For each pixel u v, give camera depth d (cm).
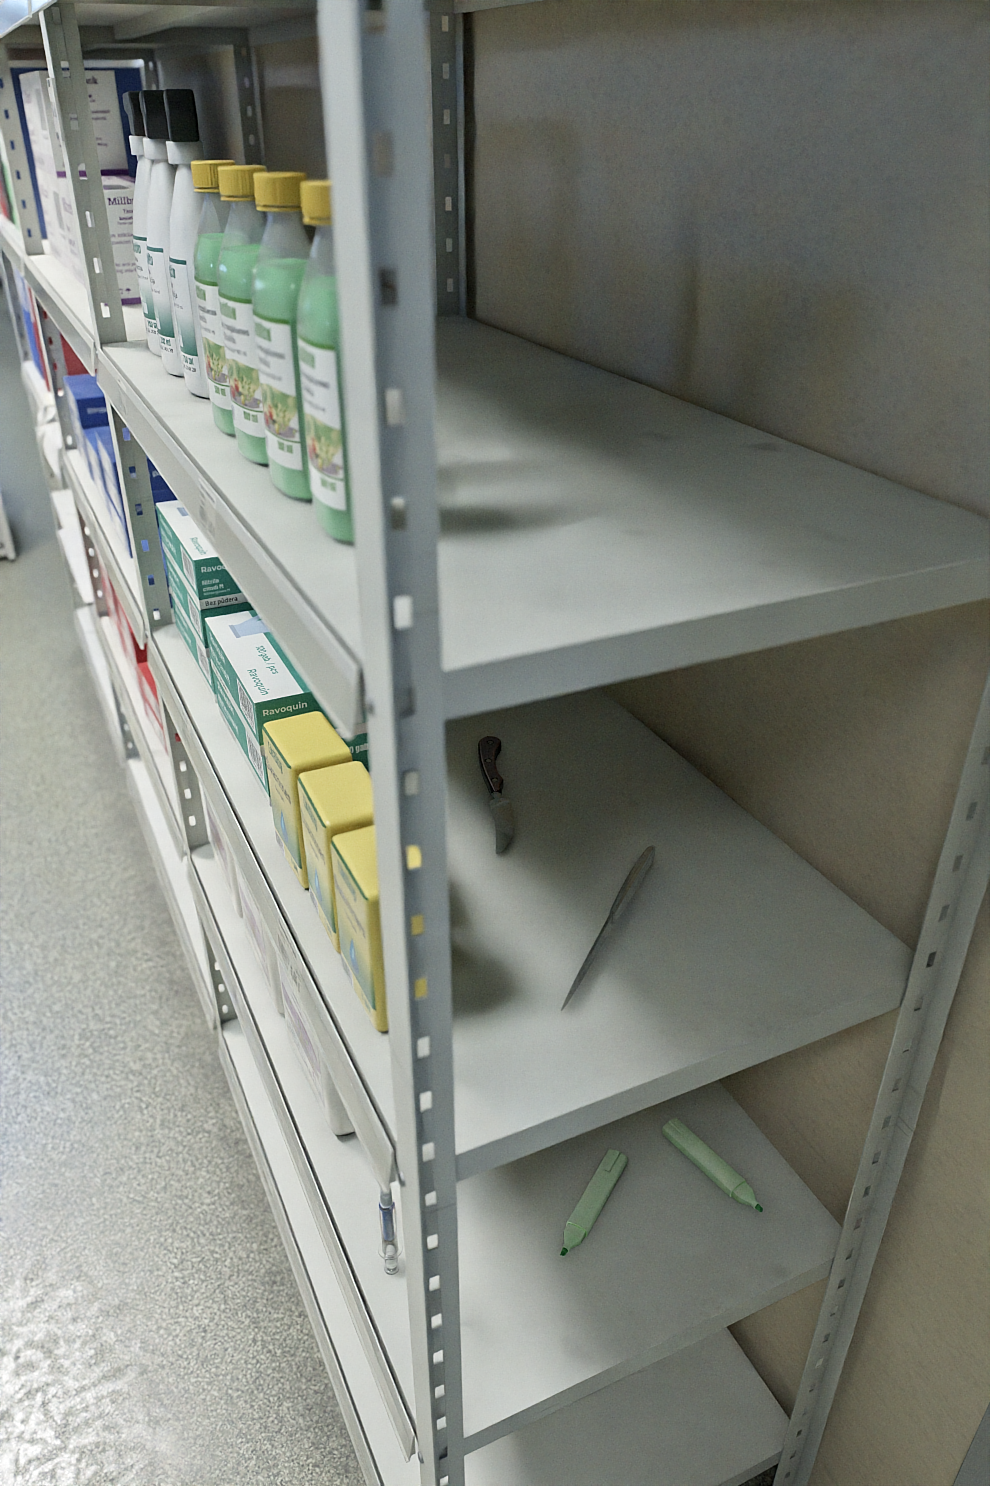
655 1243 112.7
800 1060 117.7
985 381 77.2
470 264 147.9
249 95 214.3
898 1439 116.3
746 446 93.4
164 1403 149.2
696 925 97.8
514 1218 115.3
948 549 72.2
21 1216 174.4
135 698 215.1
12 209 250.9
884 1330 114.3
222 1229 172.5
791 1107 121.4
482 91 134.2
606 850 107.5
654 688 128.5
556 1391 99.7
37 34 195.2
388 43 42.0
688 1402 135.7
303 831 96.1
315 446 71.2
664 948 95.2
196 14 145.4
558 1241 113.0
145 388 112.5
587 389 111.6
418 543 52.6
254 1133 171.7
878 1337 115.6
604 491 82.8
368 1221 115.0
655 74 103.0
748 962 93.6
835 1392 126.0
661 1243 112.7
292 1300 162.2
